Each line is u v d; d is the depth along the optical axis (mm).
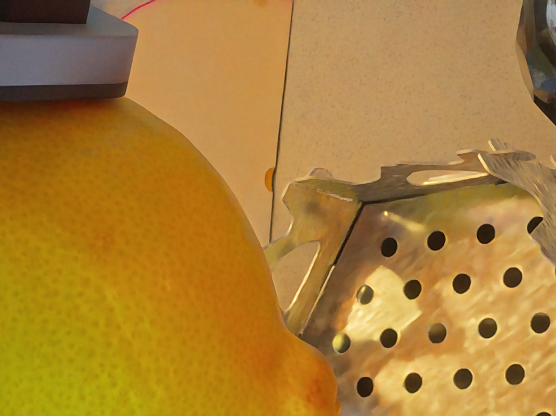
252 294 159
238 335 156
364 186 435
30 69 150
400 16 496
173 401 151
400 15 496
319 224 446
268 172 506
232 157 502
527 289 430
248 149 505
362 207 466
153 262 151
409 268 451
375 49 498
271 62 513
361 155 491
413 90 486
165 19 506
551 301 425
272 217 503
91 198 151
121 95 160
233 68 509
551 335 423
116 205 152
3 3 150
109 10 565
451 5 487
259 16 516
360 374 451
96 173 153
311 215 440
